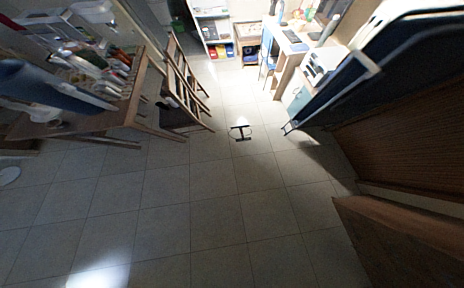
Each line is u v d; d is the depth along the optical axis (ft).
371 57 1.469
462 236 1.640
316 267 3.015
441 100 2.011
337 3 2.567
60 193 3.857
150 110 5.308
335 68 2.554
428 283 1.686
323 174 4.005
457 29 0.934
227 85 5.938
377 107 2.783
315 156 4.282
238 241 3.262
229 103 5.424
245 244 3.232
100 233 3.382
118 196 3.795
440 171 2.202
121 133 4.809
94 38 5.142
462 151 1.929
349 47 3.082
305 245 3.206
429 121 2.191
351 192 3.755
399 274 2.054
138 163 4.257
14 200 3.785
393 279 2.181
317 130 4.748
